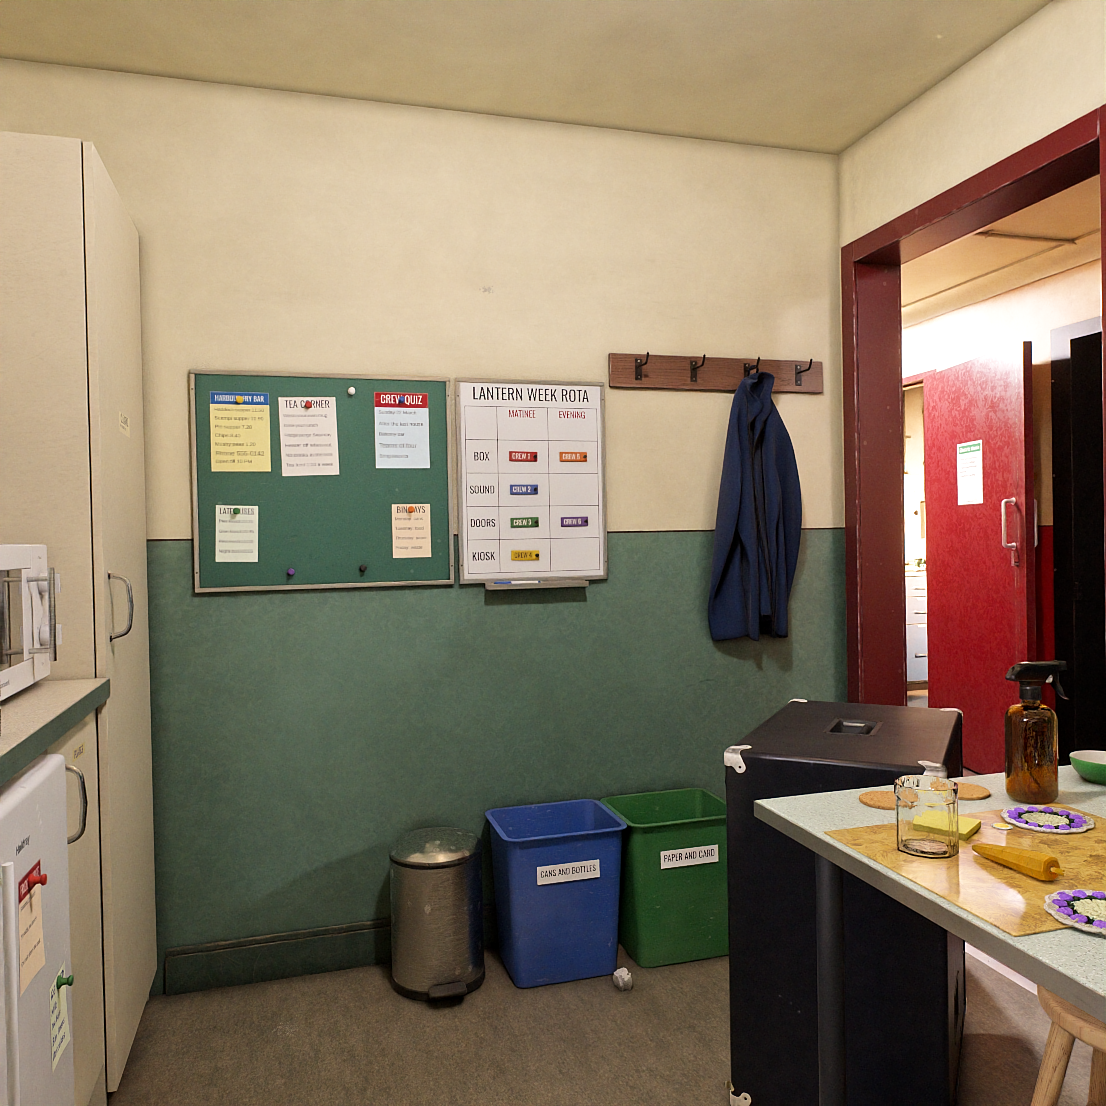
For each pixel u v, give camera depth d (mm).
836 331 2902
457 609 2561
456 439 2550
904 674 2875
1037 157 2112
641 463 2716
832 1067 1402
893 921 1652
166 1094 1920
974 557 4310
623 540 2701
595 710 2680
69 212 1774
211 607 2377
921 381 4918
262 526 2400
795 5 2075
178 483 2352
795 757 1730
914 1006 1639
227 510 2375
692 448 2762
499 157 2587
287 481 2417
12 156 1746
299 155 2432
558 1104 1859
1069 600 3941
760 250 2823
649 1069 1976
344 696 2475
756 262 2820
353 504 2466
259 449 2396
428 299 2532
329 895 2467
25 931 1195
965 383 4356
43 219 1761
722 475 2724
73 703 1507
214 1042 2117
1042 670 1415
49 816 1324
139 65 2278
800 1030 1733
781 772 1740
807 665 2880
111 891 1806
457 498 2556
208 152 2368
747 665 2820
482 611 2582
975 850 1181
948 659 4560
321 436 2441
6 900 1004
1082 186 3205
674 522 2747
